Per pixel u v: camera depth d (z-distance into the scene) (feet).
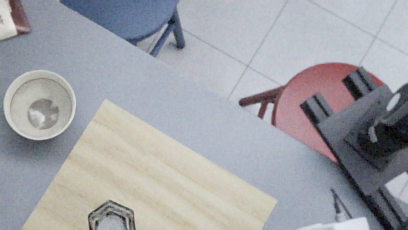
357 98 2.885
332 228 2.084
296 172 2.865
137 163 2.880
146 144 2.896
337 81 3.902
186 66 5.475
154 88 2.946
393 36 5.498
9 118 2.750
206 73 5.460
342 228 2.074
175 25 4.900
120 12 4.009
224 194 2.848
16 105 2.857
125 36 3.970
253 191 2.849
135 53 2.979
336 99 3.886
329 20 5.533
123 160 2.884
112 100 2.939
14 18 2.978
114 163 2.882
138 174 2.871
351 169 2.742
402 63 5.452
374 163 2.729
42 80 2.838
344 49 5.483
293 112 3.869
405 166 2.741
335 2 5.563
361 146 2.735
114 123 2.916
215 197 2.847
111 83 2.954
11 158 2.895
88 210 2.844
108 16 4.003
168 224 2.827
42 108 2.919
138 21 3.991
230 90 5.429
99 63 2.973
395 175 2.734
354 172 2.739
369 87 2.837
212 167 2.872
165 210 2.839
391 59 5.460
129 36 3.970
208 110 2.923
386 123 2.379
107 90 2.948
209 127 2.909
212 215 2.832
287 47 5.493
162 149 2.890
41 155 2.896
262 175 2.864
